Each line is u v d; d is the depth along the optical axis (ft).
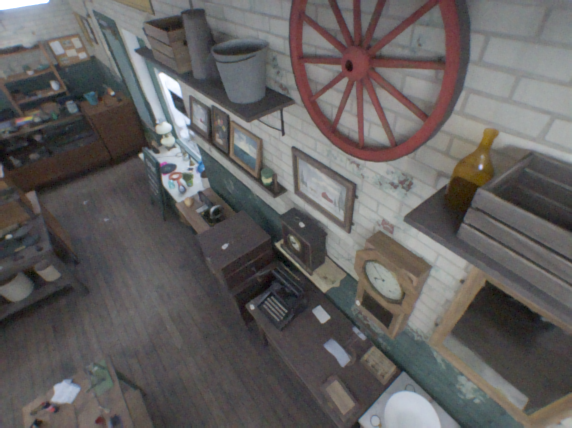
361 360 6.754
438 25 2.913
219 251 7.833
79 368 9.494
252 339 9.823
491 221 2.451
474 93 2.944
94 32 16.287
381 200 4.699
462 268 4.087
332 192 5.591
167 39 6.031
